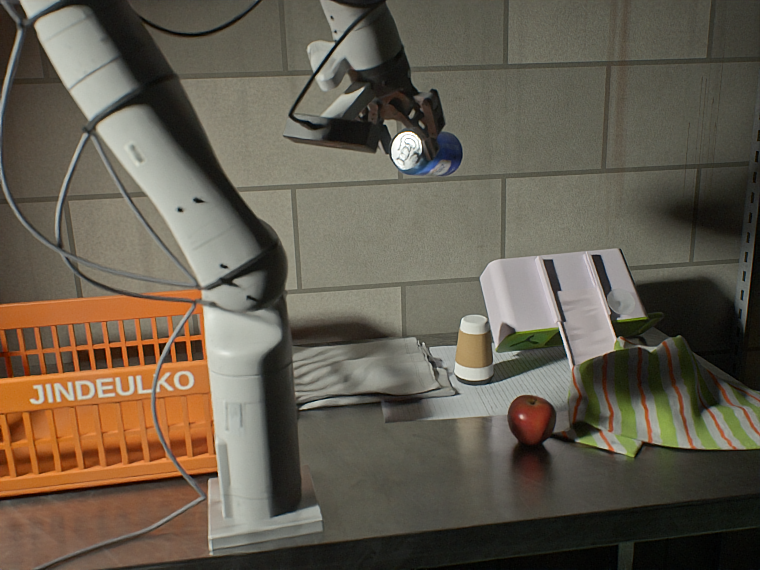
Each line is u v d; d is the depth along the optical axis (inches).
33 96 47.71
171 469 35.45
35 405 33.42
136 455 37.30
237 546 30.56
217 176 26.97
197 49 48.39
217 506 32.33
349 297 54.49
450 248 54.62
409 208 53.35
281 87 49.81
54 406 33.60
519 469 35.87
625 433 38.29
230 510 31.36
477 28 50.65
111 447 38.23
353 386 45.53
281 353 29.99
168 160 26.17
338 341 54.63
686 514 32.89
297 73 49.72
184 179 26.46
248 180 51.14
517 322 47.08
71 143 48.81
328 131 32.46
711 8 52.66
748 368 61.23
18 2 26.00
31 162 48.76
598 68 52.63
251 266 27.69
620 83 53.16
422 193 53.19
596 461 36.38
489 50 51.17
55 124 48.35
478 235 54.67
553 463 36.32
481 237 54.75
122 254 51.24
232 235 27.29
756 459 36.07
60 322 45.76
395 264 54.33
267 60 49.21
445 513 32.41
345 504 33.36
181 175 26.41
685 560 65.66
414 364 47.20
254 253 27.65
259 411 29.89
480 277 51.17
